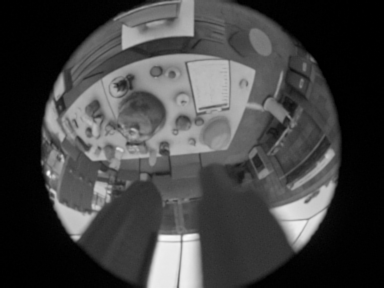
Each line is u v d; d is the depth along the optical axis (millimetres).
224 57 667
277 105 933
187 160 2348
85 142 453
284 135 1196
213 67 304
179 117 506
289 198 998
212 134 543
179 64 286
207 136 577
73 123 242
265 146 2168
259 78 839
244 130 1752
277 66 538
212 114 534
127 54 438
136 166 2281
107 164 2029
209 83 373
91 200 947
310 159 557
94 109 265
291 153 1191
